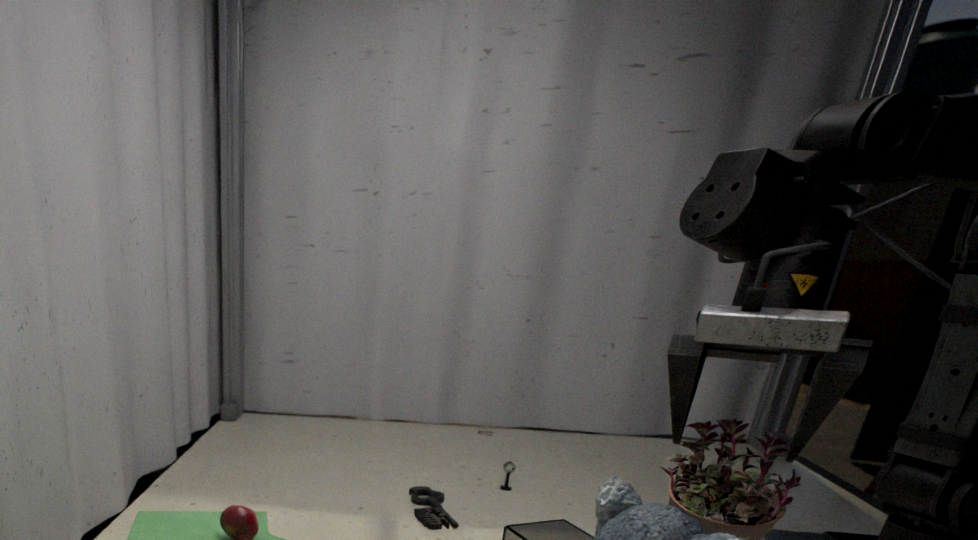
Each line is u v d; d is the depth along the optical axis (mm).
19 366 695
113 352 896
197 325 1277
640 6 1063
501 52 1132
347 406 1450
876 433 3489
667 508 506
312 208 1304
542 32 1102
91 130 783
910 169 505
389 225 1275
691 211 533
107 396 886
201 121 1164
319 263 1343
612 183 1163
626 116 1122
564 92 1126
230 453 1214
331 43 1193
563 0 1077
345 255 1330
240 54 1197
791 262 520
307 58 1207
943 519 677
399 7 1142
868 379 5603
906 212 5281
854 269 5509
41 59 687
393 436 1309
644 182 1146
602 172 1162
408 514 942
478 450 1220
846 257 5510
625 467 1125
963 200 3049
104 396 881
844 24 1005
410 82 1181
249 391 1493
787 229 503
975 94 4826
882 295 5528
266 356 1445
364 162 1257
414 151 1223
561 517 928
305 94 1230
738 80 1063
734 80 1063
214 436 1318
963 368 632
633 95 1108
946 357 643
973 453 645
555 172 1174
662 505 509
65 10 709
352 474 1102
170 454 1154
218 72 1242
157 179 987
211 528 776
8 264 659
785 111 1061
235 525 714
